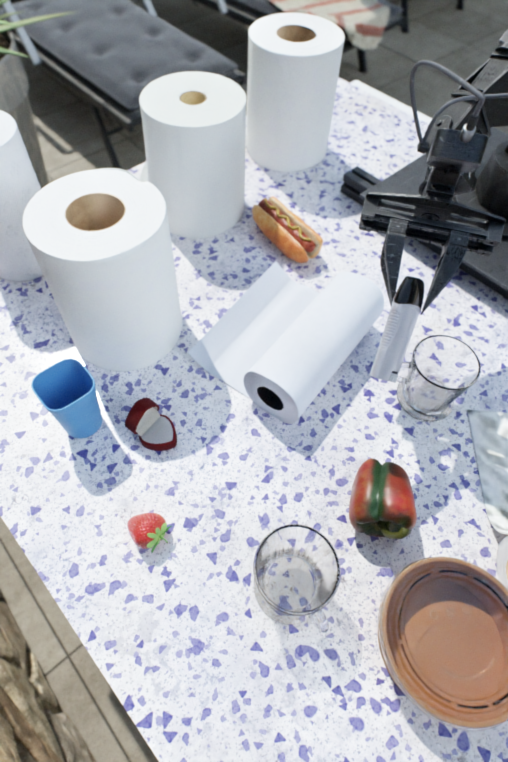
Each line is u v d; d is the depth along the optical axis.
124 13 2.373
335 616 0.546
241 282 0.821
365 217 0.555
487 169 0.842
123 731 1.147
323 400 0.699
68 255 0.542
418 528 0.603
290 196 0.949
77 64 2.099
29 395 0.690
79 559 0.572
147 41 2.196
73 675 1.205
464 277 0.842
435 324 0.782
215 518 0.602
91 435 0.655
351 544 0.590
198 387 0.705
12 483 0.620
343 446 0.661
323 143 0.975
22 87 1.564
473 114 0.427
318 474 0.638
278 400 0.675
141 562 0.572
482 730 0.493
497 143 0.987
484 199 0.852
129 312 0.619
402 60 3.002
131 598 0.550
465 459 0.655
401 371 0.731
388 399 0.703
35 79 2.757
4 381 0.702
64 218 0.575
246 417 0.681
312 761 0.475
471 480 0.639
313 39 0.847
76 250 0.547
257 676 0.513
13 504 0.605
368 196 0.553
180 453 0.648
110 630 0.532
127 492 0.617
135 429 0.624
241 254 0.858
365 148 1.045
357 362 0.737
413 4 3.464
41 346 0.737
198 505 0.611
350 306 0.688
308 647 0.529
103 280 0.564
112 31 2.233
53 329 0.756
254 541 0.588
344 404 0.697
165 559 0.574
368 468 0.584
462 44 3.143
